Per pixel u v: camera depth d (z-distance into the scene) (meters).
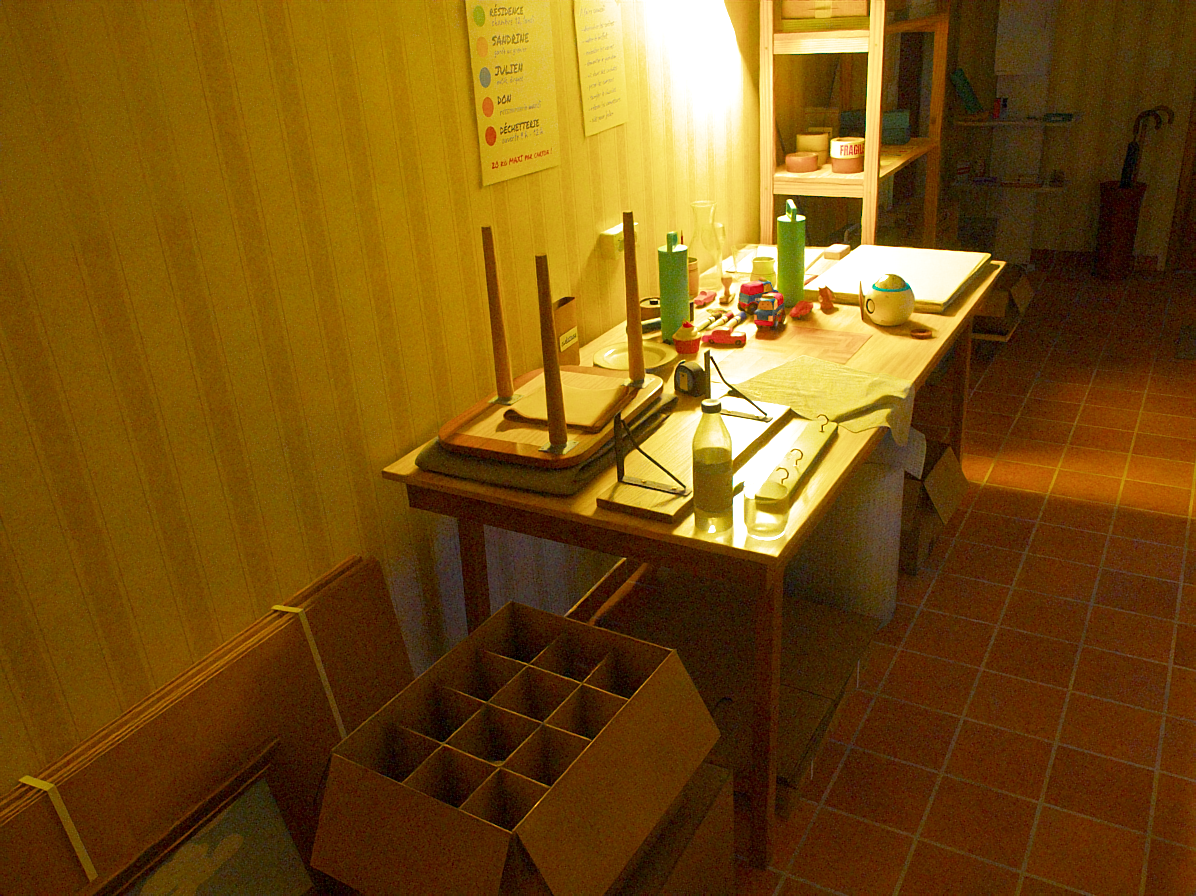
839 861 2.003
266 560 1.758
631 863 1.490
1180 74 5.020
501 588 2.415
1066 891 1.907
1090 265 5.556
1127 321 4.721
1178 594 2.743
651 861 1.522
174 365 1.536
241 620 1.731
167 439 1.546
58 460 1.400
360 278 1.847
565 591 2.685
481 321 2.182
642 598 2.885
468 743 1.428
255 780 1.658
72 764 1.450
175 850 1.537
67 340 1.384
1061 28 5.190
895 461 2.438
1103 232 5.245
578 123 2.386
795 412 2.072
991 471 3.453
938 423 3.830
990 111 5.505
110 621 1.510
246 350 1.649
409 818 1.269
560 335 2.298
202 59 1.495
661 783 1.391
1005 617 2.697
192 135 1.501
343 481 1.892
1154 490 3.266
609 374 2.163
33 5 1.275
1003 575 2.878
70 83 1.332
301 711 1.759
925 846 2.023
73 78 1.334
